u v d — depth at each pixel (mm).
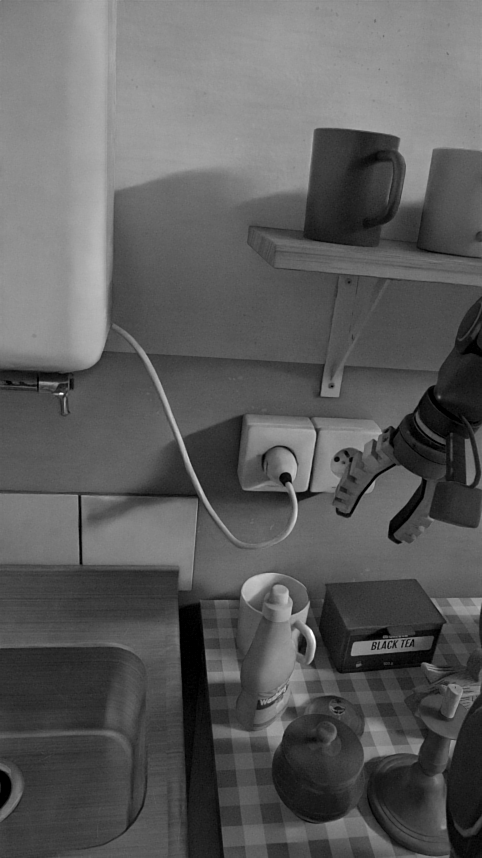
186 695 923
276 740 646
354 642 724
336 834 559
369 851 548
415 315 719
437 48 604
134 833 529
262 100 602
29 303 505
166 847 521
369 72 605
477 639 828
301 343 714
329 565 856
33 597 791
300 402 745
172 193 626
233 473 773
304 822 567
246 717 645
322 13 578
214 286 672
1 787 688
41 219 479
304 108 610
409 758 632
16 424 706
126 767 729
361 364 735
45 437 718
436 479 449
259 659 620
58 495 746
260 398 736
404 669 762
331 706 663
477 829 156
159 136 603
